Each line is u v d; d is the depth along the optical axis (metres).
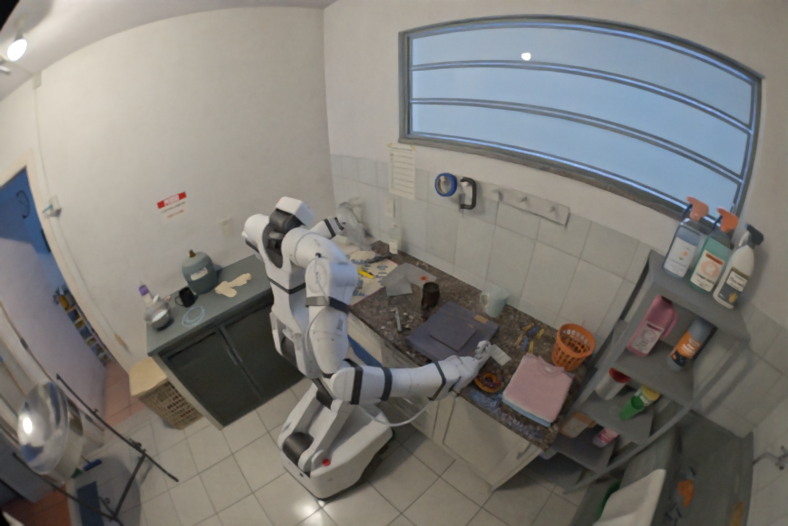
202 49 0.891
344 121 1.610
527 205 1.000
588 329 1.005
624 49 0.499
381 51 1.151
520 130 0.950
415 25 0.947
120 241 0.978
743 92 0.219
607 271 0.862
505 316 1.216
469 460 1.200
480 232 1.248
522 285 1.190
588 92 0.683
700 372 0.607
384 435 1.276
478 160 1.095
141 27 0.523
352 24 1.172
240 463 1.274
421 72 1.128
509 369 0.966
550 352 1.018
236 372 1.448
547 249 1.029
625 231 0.758
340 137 1.711
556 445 1.038
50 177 0.460
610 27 0.477
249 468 1.259
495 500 1.158
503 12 0.678
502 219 1.133
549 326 1.146
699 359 0.609
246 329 1.416
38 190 0.402
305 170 1.793
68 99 0.379
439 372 0.727
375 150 1.525
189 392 1.201
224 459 1.268
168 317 1.101
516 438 0.848
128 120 0.768
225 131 1.260
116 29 0.386
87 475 0.607
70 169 0.568
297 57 1.339
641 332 0.673
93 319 0.893
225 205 1.460
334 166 1.899
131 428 1.191
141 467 0.968
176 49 0.774
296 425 1.151
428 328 1.117
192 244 1.374
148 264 1.169
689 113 0.437
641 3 0.321
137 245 1.078
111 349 1.027
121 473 0.834
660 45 0.388
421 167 1.339
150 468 0.998
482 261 1.309
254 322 1.451
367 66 1.265
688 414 0.634
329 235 1.266
